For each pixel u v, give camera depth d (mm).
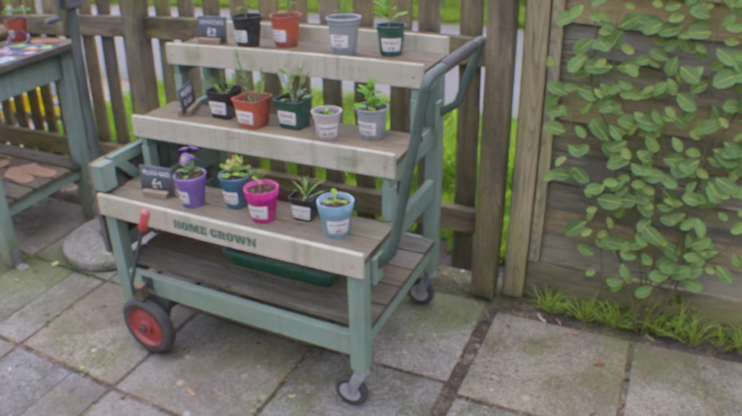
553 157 2032
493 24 1856
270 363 1972
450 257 2524
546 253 2180
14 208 2424
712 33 1670
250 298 2286
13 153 2849
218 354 2008
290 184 2463
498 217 2118
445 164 3015
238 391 1857
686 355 1955
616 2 1752
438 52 1868
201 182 1772
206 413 1773
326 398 1834
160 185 1859
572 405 1785
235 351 2022
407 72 1712
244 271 1929
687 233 1938
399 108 2185
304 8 2169
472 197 2213
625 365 1932
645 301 2007
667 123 1831
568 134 1978
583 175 1920
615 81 1782
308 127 1844
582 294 2175
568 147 1917
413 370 1941
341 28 1791
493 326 2130
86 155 2723
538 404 1796
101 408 1776
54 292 2305
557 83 1847
